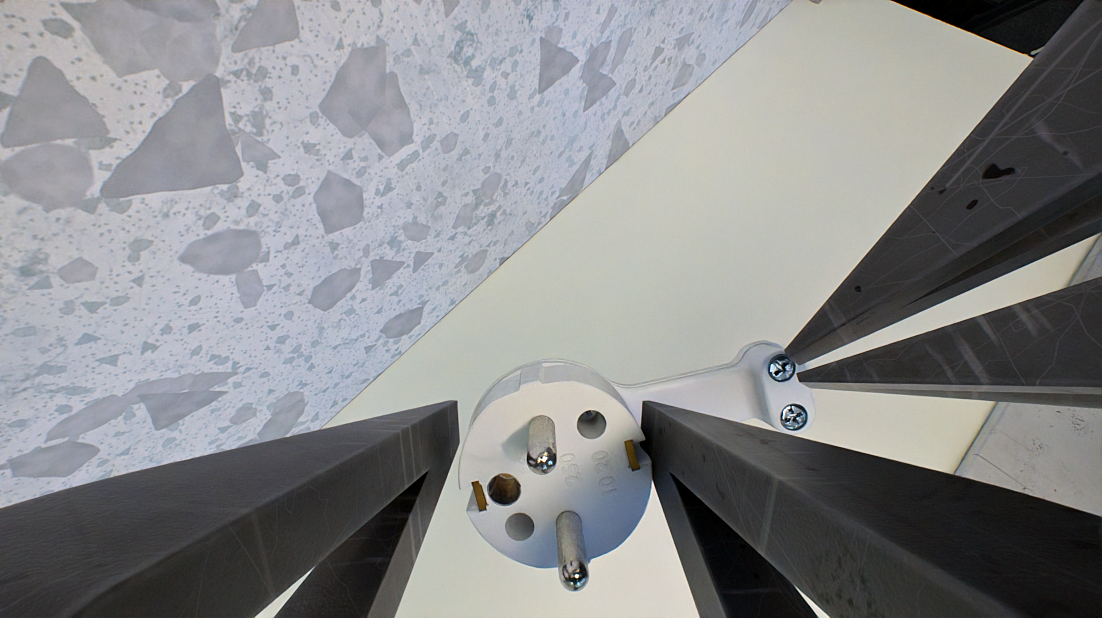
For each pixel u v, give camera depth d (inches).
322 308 12.70
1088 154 2.19
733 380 4.34
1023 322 2.34
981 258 2.71
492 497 3.70
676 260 18.00
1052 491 13.54
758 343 4.45
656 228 18.65
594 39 14.16
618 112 17.85
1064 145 2.25
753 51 22.36
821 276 17.36
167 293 9.30
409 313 15.86
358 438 2.63
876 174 19.06
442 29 10.18
